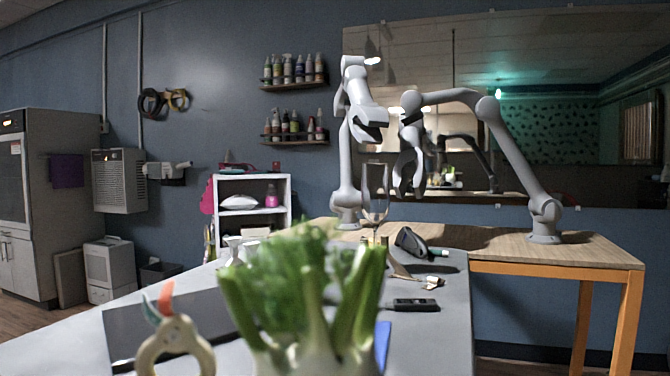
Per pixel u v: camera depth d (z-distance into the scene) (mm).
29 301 2395
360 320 249
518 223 1736
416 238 775
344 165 1224
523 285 1749
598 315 1632
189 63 2342
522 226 1731
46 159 2290
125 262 2472
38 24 2957
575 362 1124
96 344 378
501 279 1784
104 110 2651
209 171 2350
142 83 2507
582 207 1627
